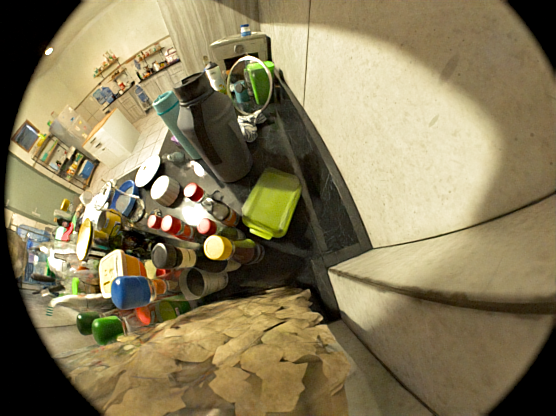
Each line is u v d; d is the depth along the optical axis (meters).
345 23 0.096
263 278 0.289
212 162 0.276
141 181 0.362
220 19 0.412
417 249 0.093
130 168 1.423
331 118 0.237
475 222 0.055
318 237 0.330
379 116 0.130
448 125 0.062
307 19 0.151
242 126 0.406
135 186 0.358
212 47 0.386
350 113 0.179
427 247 0.083
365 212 0.216
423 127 0.084
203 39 0.489
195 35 0.441
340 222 0.277
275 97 0.584
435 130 0.074
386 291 0.062
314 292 0.278
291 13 0.182
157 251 0.105
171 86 1.859
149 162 0.384
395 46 0.067
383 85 0.105
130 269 0.140
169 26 0.303
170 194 0.340
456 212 0.071
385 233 0.174
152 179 0.395
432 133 0.078
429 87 0.063
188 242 0.314
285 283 0.286
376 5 0.050
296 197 0.328
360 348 0.090
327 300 0.179
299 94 0.352
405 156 0.114
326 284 0.189
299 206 0.361
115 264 0.121
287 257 0.310
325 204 0.345
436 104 0.064
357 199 0.232
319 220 0.347
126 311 0.179
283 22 0.242
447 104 0.056
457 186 0.068
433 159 0.084
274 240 0.326
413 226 0.122
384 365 0.061
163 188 0.324
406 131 0.103
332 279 0.178
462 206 0.065
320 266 0.200
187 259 0.137
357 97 0.150
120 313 0.153
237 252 0.229
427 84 0.063
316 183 0.374
